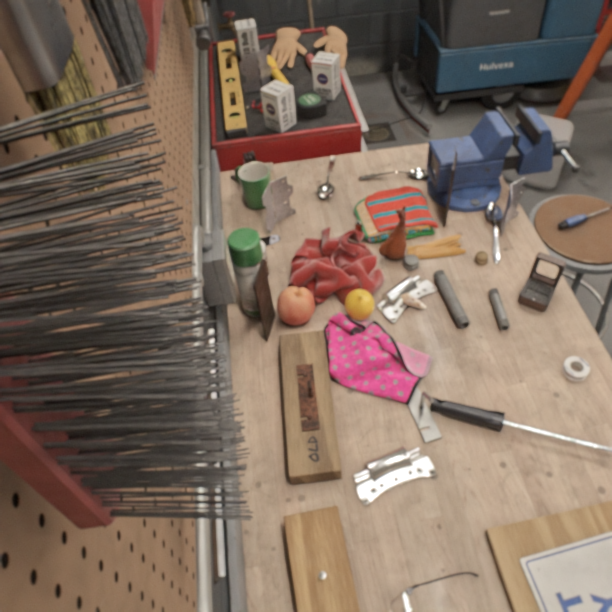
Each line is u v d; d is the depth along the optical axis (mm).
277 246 1337
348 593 797
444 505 909
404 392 1038
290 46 1868
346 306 1133
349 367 1065
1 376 149
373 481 940
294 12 3286
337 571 818
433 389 1055
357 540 882
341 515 910
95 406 166
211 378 190
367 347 1084
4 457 178
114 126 484
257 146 1572
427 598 819
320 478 939
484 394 1040
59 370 149
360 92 3514
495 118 1310
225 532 847
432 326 1152
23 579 225
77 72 256
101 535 316
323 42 1888
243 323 1189
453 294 1171
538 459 949
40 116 130
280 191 1336
